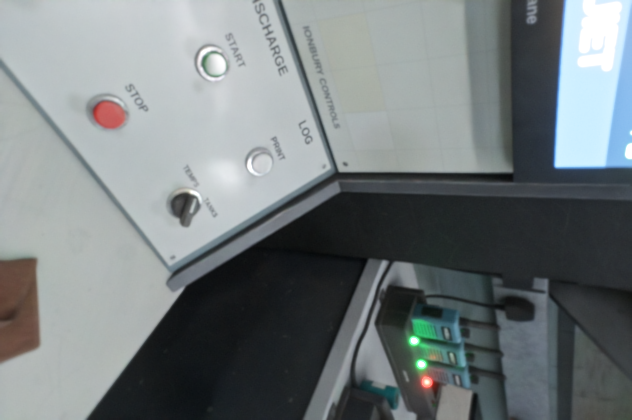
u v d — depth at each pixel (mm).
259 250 954
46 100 355
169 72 389
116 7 351
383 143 471
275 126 462
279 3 412
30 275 353
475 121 414
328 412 638
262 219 508
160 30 372
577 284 835
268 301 835
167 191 435
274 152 475
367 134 471
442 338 793
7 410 356
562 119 360
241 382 722
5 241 345
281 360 729
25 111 352
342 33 404
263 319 805
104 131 384
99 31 352
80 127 374
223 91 419
